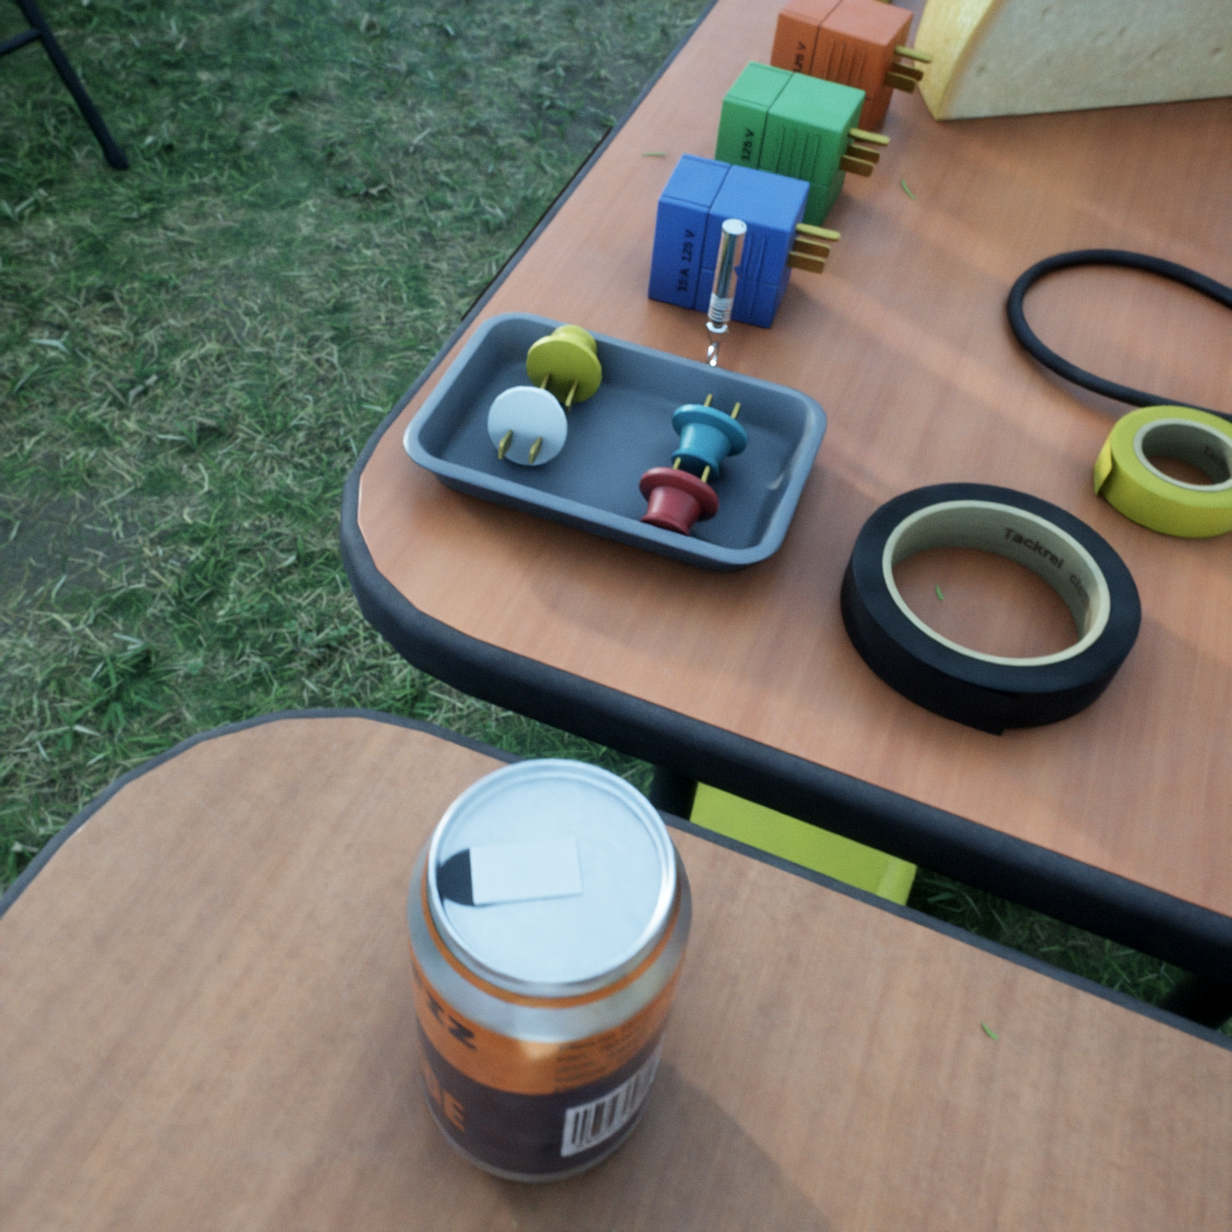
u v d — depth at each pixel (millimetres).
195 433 1577
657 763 477
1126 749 467
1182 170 724
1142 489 532
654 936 277
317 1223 348
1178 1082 390
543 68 2236
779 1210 358
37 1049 372
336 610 1432
